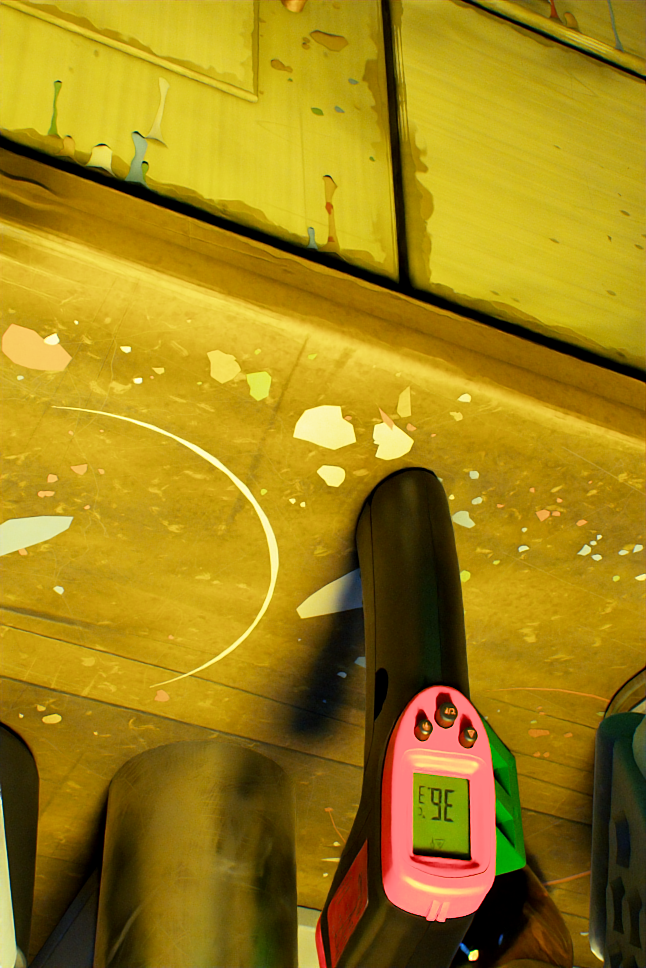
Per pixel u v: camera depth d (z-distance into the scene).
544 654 0.666
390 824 0.494
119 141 0.560
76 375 0.548
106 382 0.550
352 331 0.545
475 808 0.503
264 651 0.660
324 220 0.585
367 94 0.645
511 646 0.661
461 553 0.619
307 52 0.643
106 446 0.573
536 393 0.569
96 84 0.573
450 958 0.518
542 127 0.688
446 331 0.567
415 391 0.556
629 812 0.094
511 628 0.653
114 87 0.576
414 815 0.501
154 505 0.595
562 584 0.633
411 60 0.674
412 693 0.519
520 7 0.741
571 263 0.639
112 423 0.564
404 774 0.500
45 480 0.584
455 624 0.536
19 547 0.610
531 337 0.603
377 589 0.558
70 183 0.526
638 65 0.762
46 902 0.803
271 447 0.575
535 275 0.623
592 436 0.574
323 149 0.610
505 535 0.612
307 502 0.596
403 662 0.528
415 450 0.577
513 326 0.600
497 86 0.692
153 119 0.575
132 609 0.639
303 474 0.585
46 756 0.711
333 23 0.664
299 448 0.575
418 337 0.558
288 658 0.664
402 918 0.496
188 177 0.565
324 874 0.789
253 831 0.686
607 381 0.592
